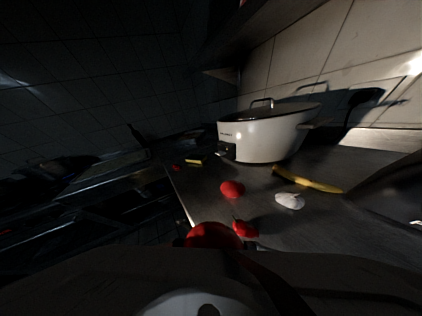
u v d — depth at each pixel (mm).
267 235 197
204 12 545
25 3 505
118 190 635
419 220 149
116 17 622
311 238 180
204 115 1115
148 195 954
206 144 727
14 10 504
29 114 707
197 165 492
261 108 340
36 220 535
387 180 162
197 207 286
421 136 266
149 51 753
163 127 1109
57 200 511
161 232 1006
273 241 188
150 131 1081
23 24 531
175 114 1080
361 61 284
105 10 595
